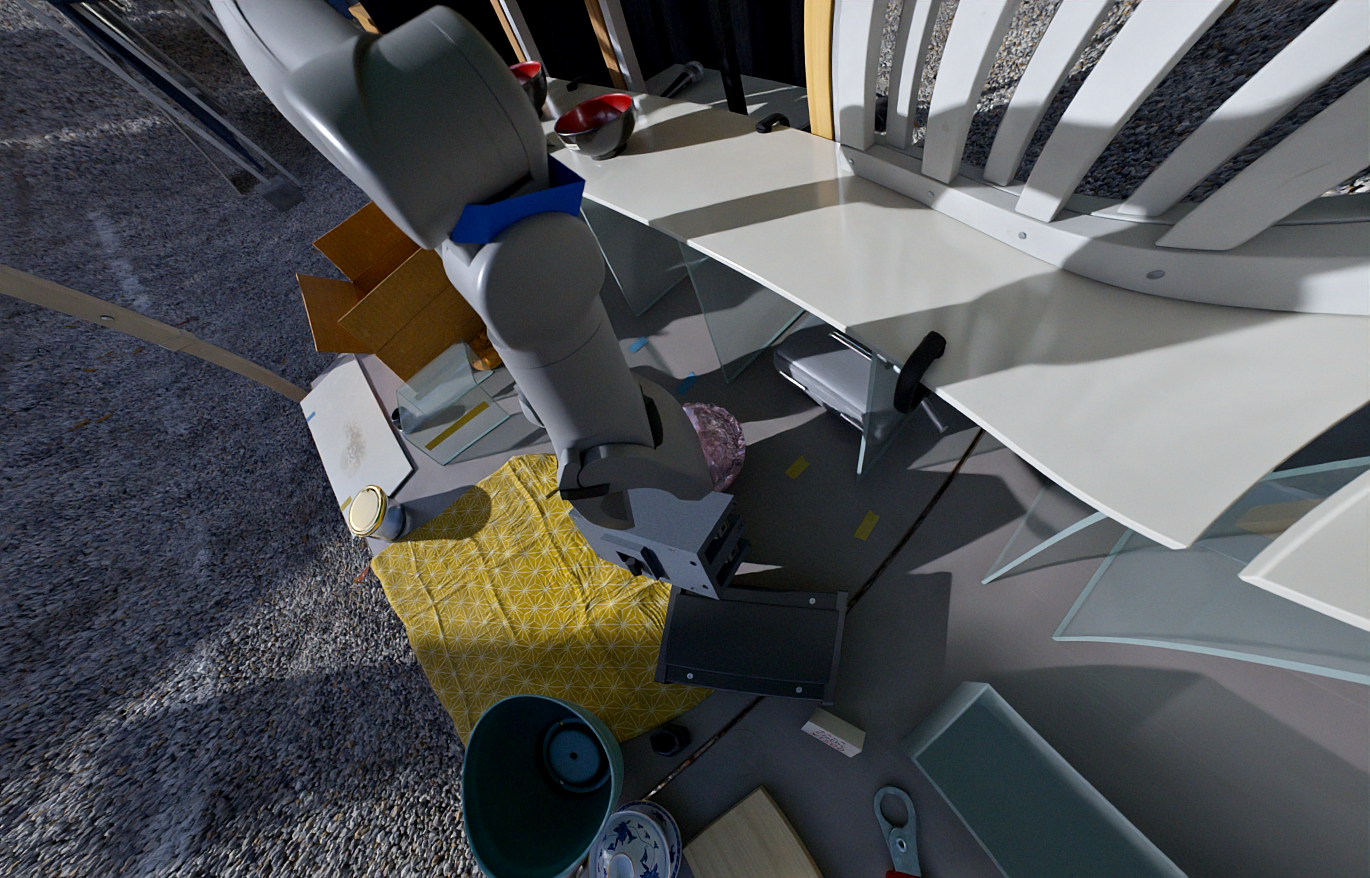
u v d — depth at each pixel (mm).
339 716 1232
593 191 501
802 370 584
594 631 552
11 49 5466
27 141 4272
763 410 638
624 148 532
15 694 1535
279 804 1170
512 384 763
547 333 233
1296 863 363
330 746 1197
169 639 1510
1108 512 243
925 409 367
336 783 1154
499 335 217
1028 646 430
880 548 524
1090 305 303
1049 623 434
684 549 434
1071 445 262
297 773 1193
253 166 3755
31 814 1344
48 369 2552
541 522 637
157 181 3801
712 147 493
